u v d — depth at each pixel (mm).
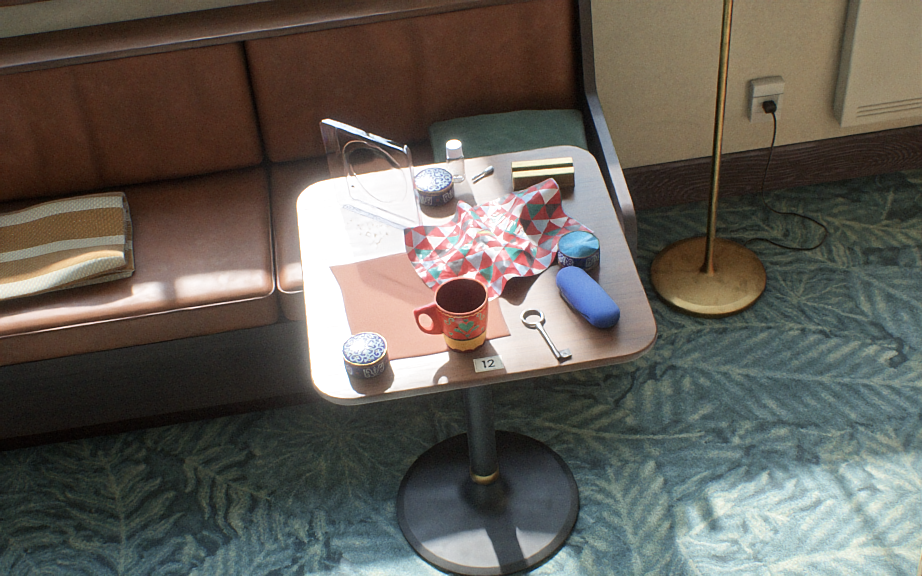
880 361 3250
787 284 3471
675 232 3653
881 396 3168
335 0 3111
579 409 3207
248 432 3230
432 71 3143
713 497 2987
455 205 2641
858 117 3525
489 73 3166
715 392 3215
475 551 2902
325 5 3097
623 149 3598
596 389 3250
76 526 3057
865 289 3437
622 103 3494
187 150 3175
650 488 3018
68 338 2943
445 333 2315
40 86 3033
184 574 2937
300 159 3246
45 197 3240
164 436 3240
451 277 2473
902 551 2846
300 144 3209
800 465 3035
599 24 3320
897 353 3265
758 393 3203
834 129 3659
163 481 3136
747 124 3602
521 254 2468
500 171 2710
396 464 3123
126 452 3211
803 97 3568
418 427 3202
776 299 3433
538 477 3036
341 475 3111
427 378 2302
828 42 3459
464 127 3131
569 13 3124
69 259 2968
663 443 3111
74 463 3197
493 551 2899
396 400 3271
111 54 3022
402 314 2423
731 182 3712
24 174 3150
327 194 2696
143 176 3203
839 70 3486
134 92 3081
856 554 2849
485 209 2621
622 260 2487
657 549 2895
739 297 3414
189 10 3129
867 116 3528
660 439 3120
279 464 3149
